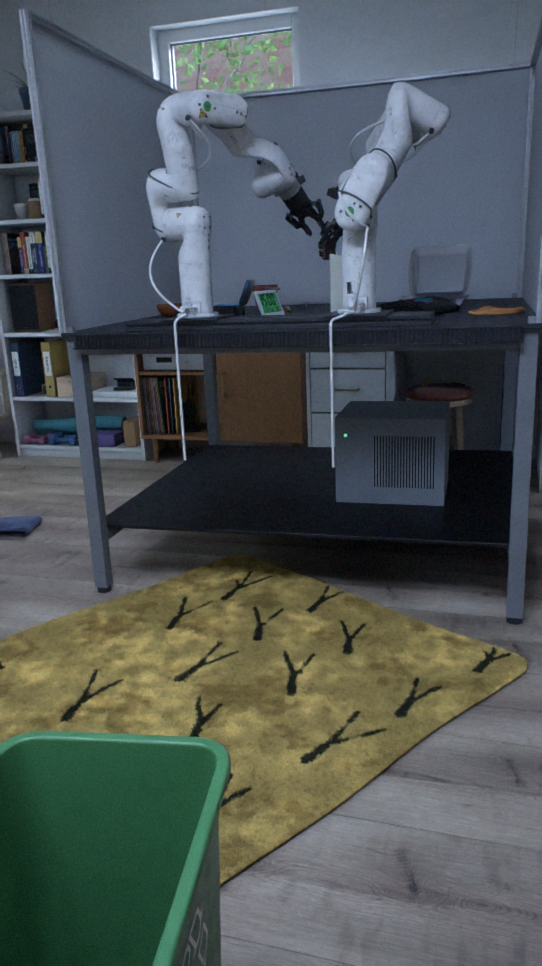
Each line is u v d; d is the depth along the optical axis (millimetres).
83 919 1031
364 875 1387
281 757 1704
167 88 3085
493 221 3159
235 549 2982
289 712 1865
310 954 1237
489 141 3083
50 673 2097
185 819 970
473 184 3140
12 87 4364
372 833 1485
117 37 4122
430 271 2783
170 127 2141
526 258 2984
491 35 3630
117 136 2715
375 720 1820
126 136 2782
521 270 3170
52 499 3743
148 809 974
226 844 1458
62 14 4172
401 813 1534
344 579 2658
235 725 1828
